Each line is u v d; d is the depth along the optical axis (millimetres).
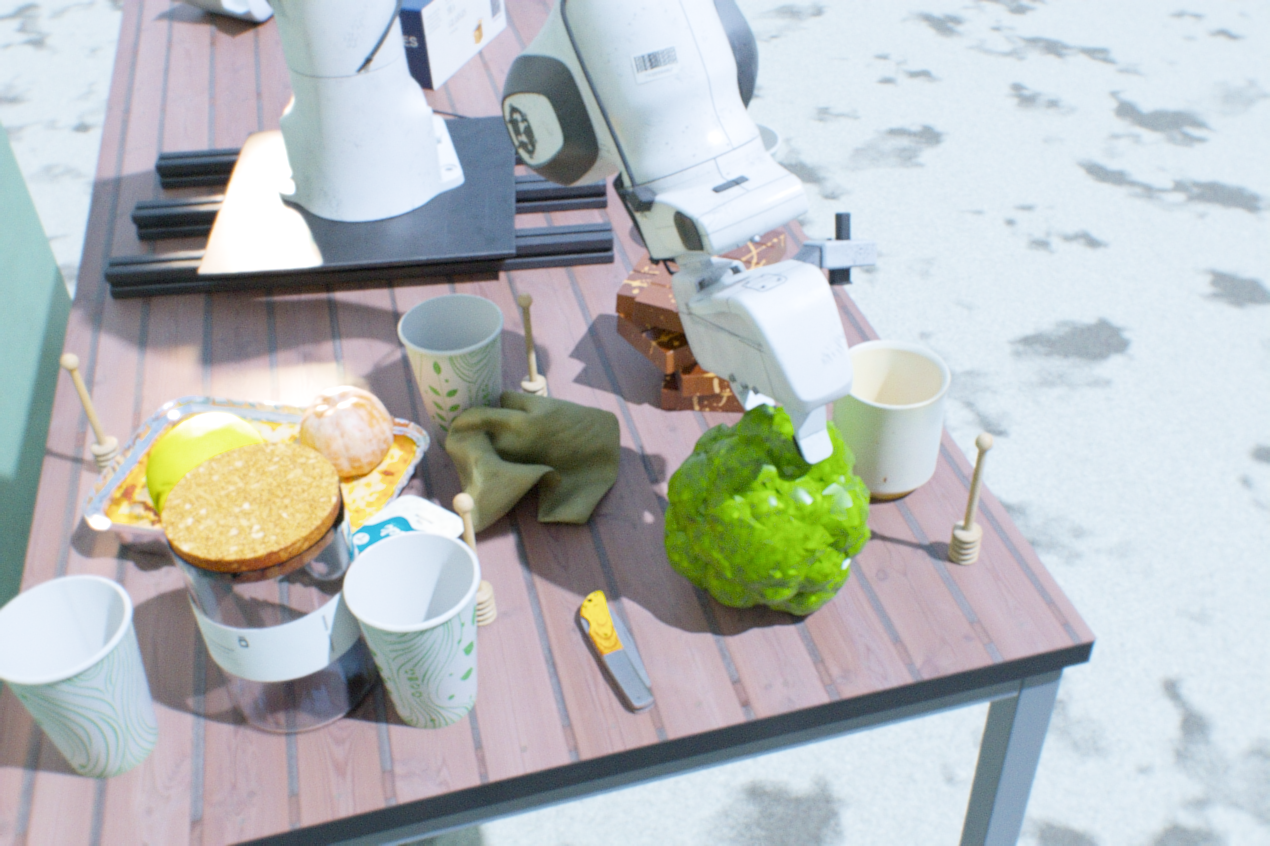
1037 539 2040
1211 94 3276
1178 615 1904
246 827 738
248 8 1671
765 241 1047
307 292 1190
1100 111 3228
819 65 3524
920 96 3342
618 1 692
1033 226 2802
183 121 1493
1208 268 2641
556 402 929
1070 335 2475
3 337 1880
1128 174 2967
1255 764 1696
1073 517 2077
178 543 696
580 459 949
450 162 1287
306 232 1206
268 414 991
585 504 919
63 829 743
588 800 1690
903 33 3674
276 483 732
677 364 1005
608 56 704
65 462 1007
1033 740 900
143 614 874
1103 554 2009
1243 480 2131
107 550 926
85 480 989
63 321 2192
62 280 2228
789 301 690
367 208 1213
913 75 3447
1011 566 877
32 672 754
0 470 1776
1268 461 2166
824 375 695
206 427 875
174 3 1798
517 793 770
